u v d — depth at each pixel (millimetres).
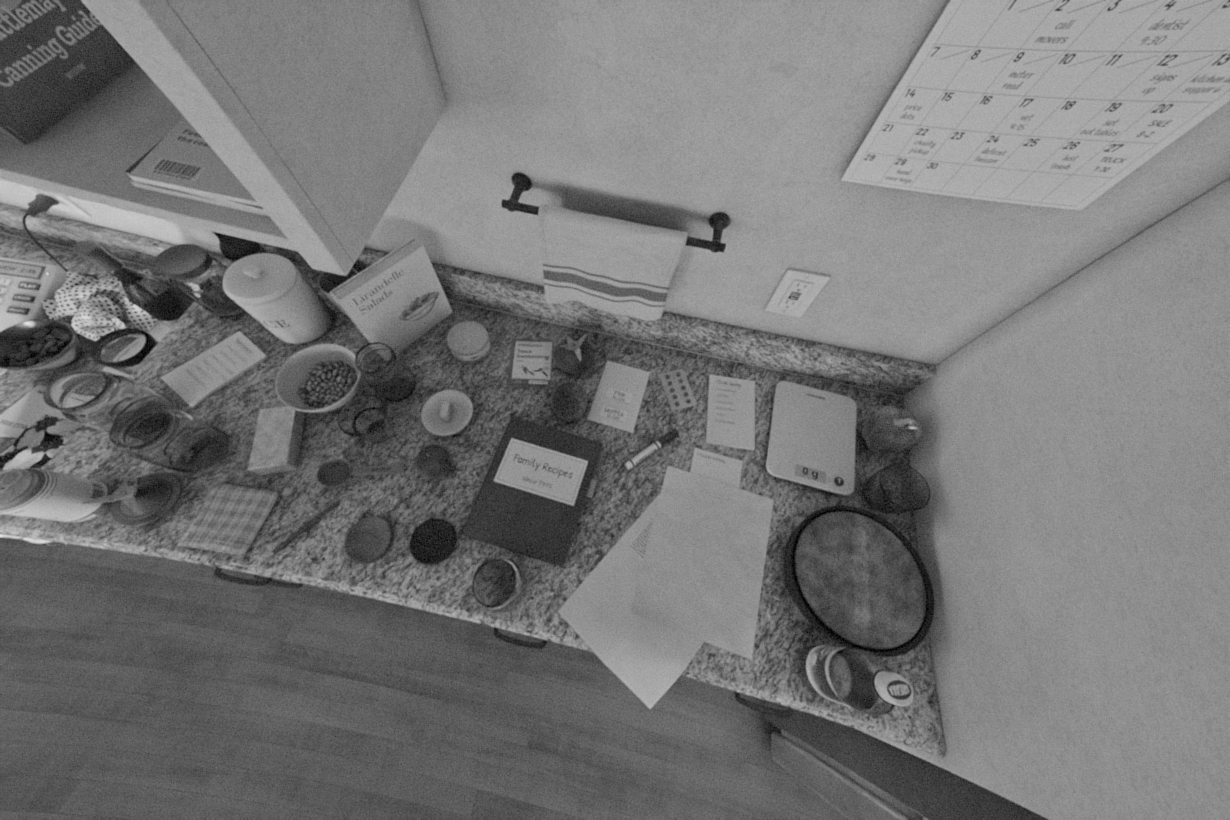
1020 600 669
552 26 555
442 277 1005
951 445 847
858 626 765
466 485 889
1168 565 532
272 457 862
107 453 893
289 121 422
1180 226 599
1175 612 521
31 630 1575
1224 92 502
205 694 1502
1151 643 535
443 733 1469
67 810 1405
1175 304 579
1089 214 626
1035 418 701
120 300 1166
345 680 1520
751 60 540
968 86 516
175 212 533
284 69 411
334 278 1026
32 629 1576
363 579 811
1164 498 544
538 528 833
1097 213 623
